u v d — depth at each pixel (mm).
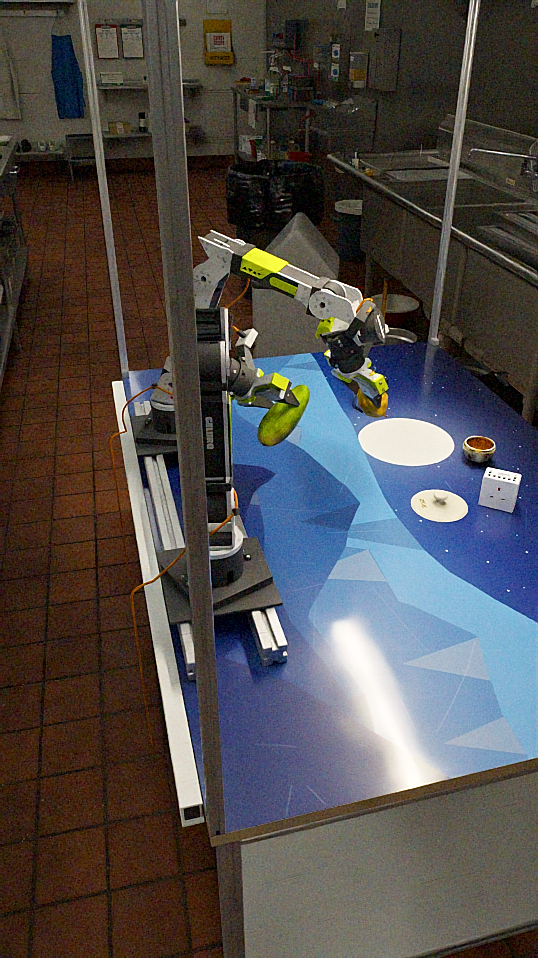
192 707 1070
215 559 1170
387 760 995
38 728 1927
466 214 3311
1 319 3789
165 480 1515
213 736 807
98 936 1494
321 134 5422
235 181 4372
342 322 1393
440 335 3701
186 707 1070
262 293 3152
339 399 1924
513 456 1679
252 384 1348
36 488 2897
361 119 5333
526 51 3448
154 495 1468
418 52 4554
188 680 1114
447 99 4260
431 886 1359
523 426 1801
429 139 4548
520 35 3479
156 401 1626
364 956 1258
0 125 8084
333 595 1277
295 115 7440
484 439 1655
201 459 611
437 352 2192
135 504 1516
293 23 6972
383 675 1123
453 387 1987
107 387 3678
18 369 3860
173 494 1543
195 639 720
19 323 4429
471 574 1326
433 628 1209
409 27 4635
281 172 4748
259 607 1186
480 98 3902
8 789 1776
